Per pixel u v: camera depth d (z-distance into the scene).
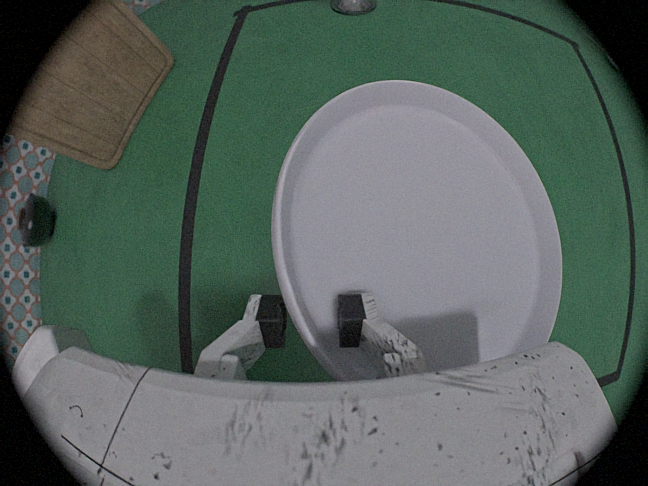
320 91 0.250
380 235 0.124
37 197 0.266
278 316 0.091
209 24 0.292
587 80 0.195
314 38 0.258
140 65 0.235
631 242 0.176
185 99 0.280
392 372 0.068
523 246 0.146
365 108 0.135
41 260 0.331
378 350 0.086
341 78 0.248
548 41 0.208
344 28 0.254
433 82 0.233
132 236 0.276
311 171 0.123
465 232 0.136
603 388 0.168
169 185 0.270
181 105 0.280
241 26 0.279
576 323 0.190
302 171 0.120
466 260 0.132
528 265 0.144
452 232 0.133
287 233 0.107
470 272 0.131
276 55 0.264
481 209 0.142
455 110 0.145
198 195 0.262
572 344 0.189
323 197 0.122
